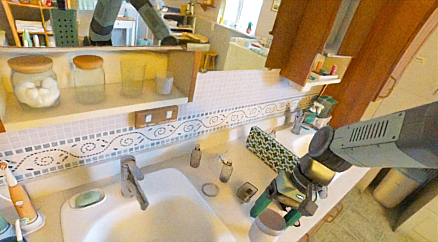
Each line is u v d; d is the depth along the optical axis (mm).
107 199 652
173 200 734
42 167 597
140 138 767
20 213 498
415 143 220
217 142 1027
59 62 484
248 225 698
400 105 1822
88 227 564
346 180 994
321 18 840
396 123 254
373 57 1177
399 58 1084
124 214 655
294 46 965
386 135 260
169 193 727
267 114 1200
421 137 214
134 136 746
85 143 645
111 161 720
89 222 576
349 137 332
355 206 2058
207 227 670
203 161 922
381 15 1107
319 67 1170
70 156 635
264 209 514
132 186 602
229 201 769
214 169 894
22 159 551
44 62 393
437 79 1612
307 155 432
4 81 440
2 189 546
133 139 750
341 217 1906
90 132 636
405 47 1057
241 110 1036
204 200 731
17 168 555
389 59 1118
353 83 1294
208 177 849
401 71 1269
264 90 1062
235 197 790
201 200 727
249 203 778
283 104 1250
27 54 439
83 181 690
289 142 1149
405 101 1788
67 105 458
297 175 430
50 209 597
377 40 1144
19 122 381
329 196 881
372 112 1531
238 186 839
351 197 2161
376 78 1186
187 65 579
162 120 753
